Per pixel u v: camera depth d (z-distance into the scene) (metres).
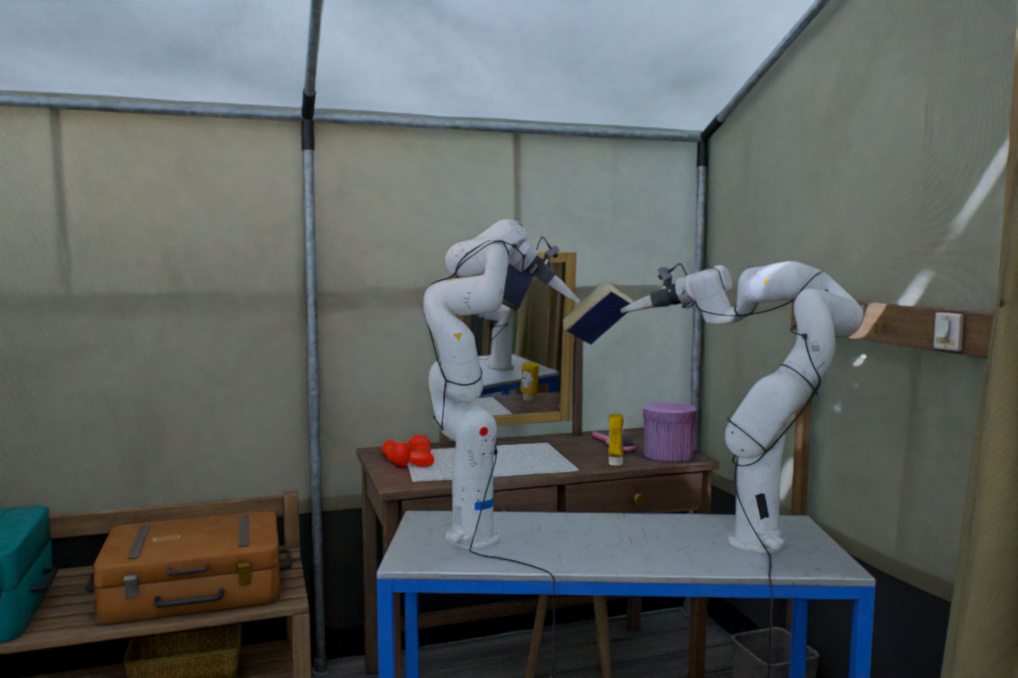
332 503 2.569
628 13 2.202
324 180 2.449
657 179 2.811
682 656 2.680
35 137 2.194
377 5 2.057
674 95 2.617
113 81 2.193
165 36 2.057
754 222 2.599
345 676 2.547
